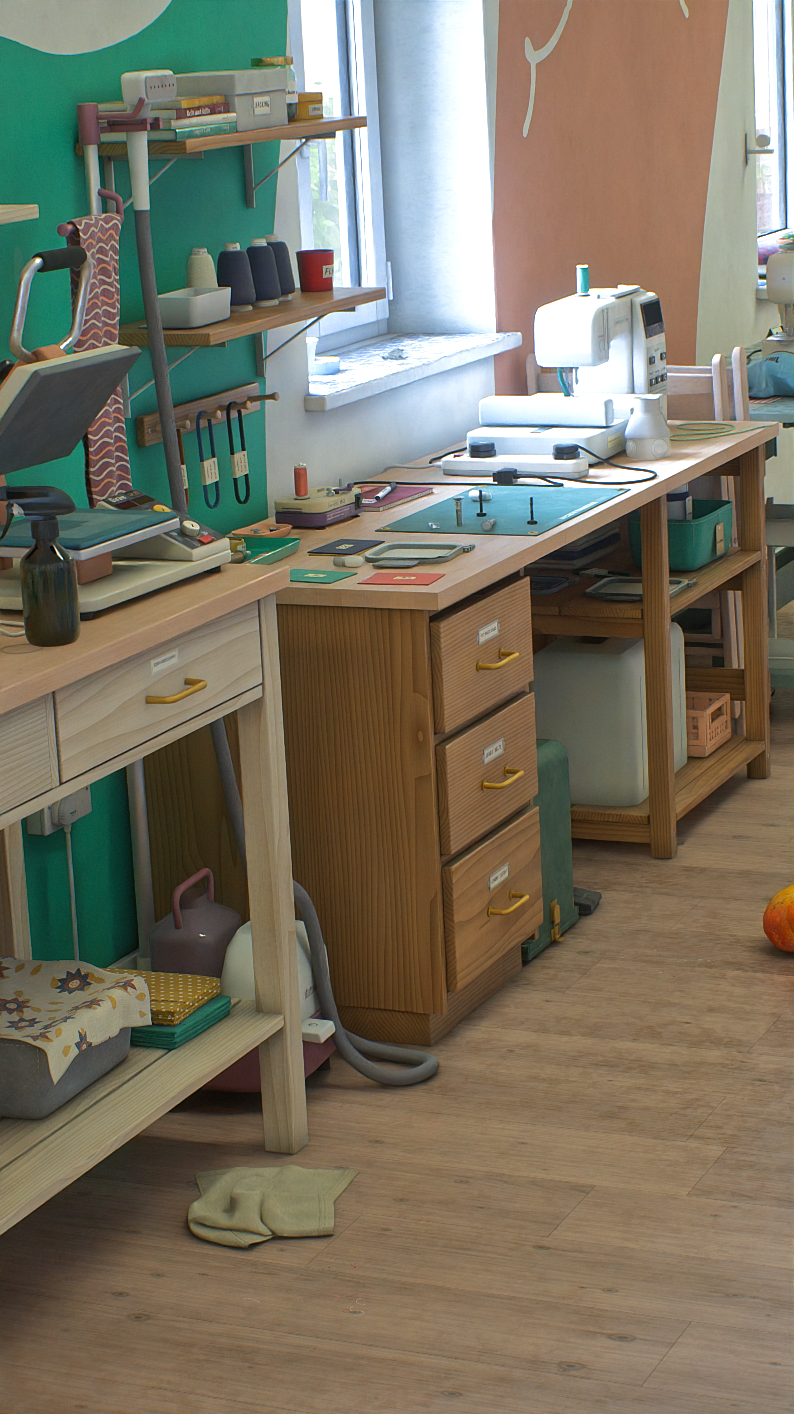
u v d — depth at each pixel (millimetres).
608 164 6952
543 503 5394
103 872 4961
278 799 4345
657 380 6151
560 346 5941
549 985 5151
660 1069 4729
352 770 4809
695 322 7577
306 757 4838
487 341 6252
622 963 5247
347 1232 4168
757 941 5328
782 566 7691
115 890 5001
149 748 3995
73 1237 4199
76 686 3805
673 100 7340
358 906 4863
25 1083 4007
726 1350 3753
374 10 6337
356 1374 3739
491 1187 4299
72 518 4147
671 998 5054
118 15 4864
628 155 7071
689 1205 4201
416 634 4706
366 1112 4611
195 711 4102
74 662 3754
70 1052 4010
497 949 4994
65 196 4741
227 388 5277
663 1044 4839
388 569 4867
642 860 5852
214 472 5135
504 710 4971
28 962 4308
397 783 4781
